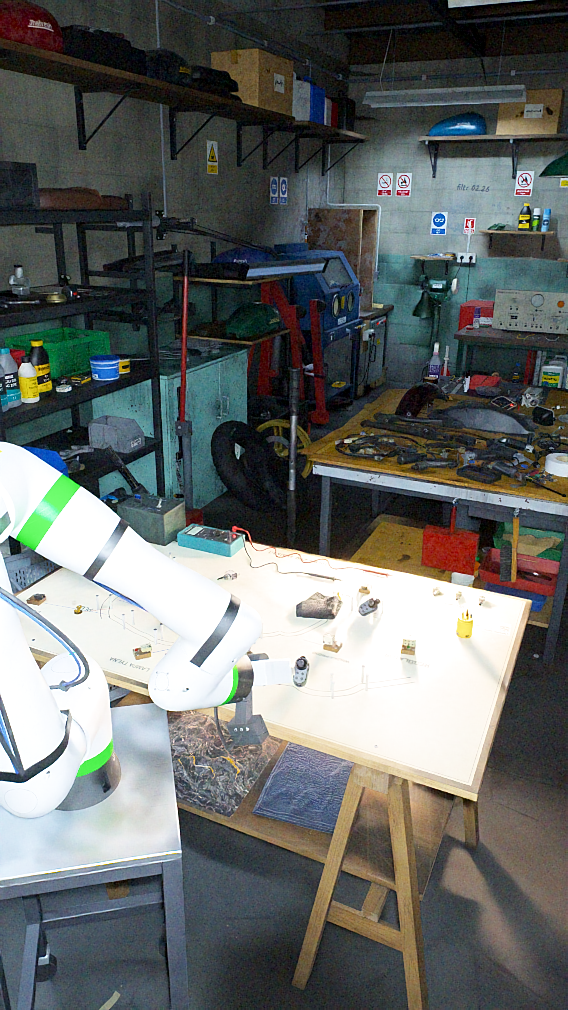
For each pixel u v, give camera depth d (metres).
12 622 1.012
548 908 1.985
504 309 5.703
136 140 4.338
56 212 2.883
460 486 2.937
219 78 4.417
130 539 1.155
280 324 5.172
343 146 7.242
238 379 4.646
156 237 4.677
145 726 1.502
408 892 1.515
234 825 1.855
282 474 4.608
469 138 6.447
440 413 3.741
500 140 6.491
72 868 1.181
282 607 1.876
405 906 1.532
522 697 2.840
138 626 1.782
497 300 5.702
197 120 4.878
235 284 4.747
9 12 2.959
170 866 1.223
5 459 1.074
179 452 3.967
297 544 4.087
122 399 4.077
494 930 1.923
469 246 7.133
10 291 3.422
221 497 4.722
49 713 1.067
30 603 1.871
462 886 2.046
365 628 1.789
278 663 1.405
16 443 3.870
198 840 2.180
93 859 1.196
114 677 1.590
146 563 1.156
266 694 1.542
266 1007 1.730
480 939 1.898
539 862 2.125
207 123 4.990
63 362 3.614
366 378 7.197
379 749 1.391
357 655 1.681
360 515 4.482
